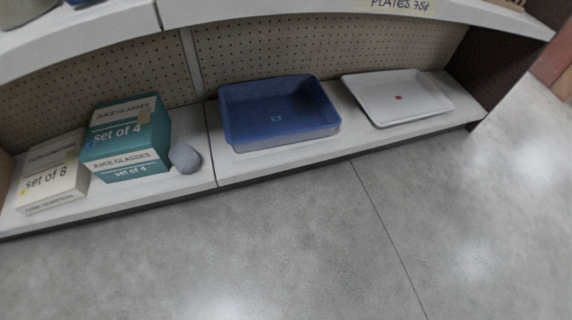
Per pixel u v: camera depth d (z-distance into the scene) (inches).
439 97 26.81
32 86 15.01
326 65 25.90
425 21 23.45
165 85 21.37
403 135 23.66
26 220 15.33
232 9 8.39
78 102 18.64
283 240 21.56
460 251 20.90
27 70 6.64
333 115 21.59
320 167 26.50
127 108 17.88
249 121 23.04
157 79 20.46
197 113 23.61
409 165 27.27
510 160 28.94
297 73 25.72
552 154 30.76
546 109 40.11
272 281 19.33
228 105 24.22
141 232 20.98
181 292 18.17
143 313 16.69
